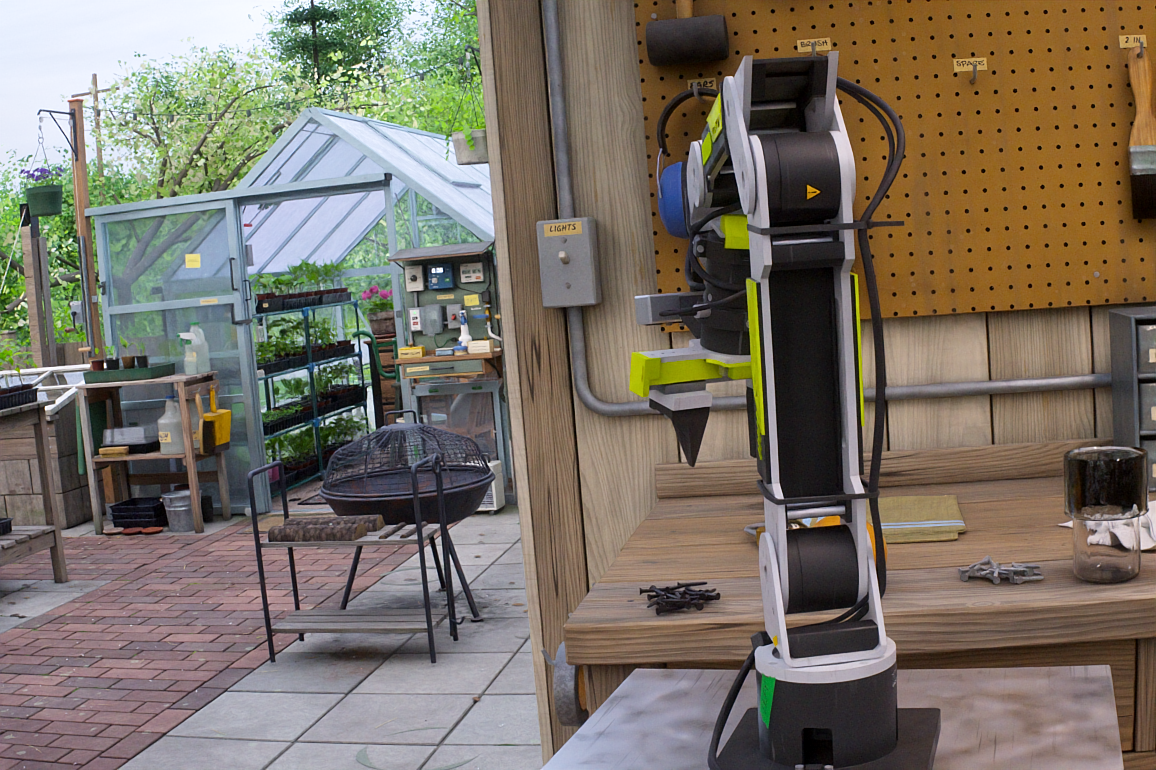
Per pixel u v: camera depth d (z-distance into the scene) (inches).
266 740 137.67
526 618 180.51
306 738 137.49
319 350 326.87
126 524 266.63
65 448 273.73
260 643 176.49
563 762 37.07
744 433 71.41
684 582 52.77
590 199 71.60
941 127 66.77
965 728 36.56
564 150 70.82
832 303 34.74
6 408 207.72
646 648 47.57
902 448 69.91
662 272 70.31
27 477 272.89
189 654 172.42
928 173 67.16
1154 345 65.10
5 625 191.57
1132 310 63.34
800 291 35.03
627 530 73.19
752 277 34.94
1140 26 64.16
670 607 48.34
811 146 32.82
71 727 143.19
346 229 354.88
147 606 200.41
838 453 35.41
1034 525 56.66
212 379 268.87
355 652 169.41
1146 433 60.38
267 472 277.53
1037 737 35.13
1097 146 65.32
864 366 69.83
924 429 69.58
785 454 35.72
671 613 48.37
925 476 68.36
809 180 32.68
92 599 206.77
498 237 72.73
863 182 67.84
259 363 300.07
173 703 151.75
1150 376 60.06
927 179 67.20
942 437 69.44
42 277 304.17
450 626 165.32
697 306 42.29
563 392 73.02
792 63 33.04
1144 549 49.86
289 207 305.03
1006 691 39.16
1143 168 63.68
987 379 68.67
